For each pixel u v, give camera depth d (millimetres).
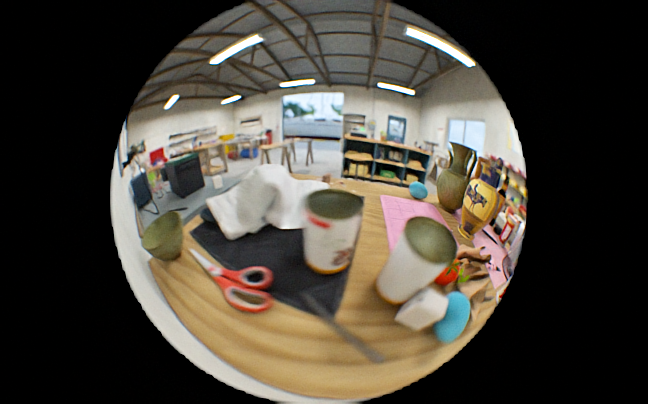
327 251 165
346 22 1307
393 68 2810
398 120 4785
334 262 177
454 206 310
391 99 4384
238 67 3077
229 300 123
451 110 2132
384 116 4851
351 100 4895
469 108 1341
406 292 115
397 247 131
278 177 268
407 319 98
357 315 131
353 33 1681
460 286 110
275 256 218
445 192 327
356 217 150
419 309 85
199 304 105
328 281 182
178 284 114
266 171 266
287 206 272
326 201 176
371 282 177
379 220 320
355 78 4062
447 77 1661
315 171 3422
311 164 4009
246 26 955
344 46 2348
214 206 217
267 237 258
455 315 56
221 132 5907
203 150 2505
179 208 389
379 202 399
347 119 5350
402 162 2720
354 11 767
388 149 2990
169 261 142
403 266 113
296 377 50
